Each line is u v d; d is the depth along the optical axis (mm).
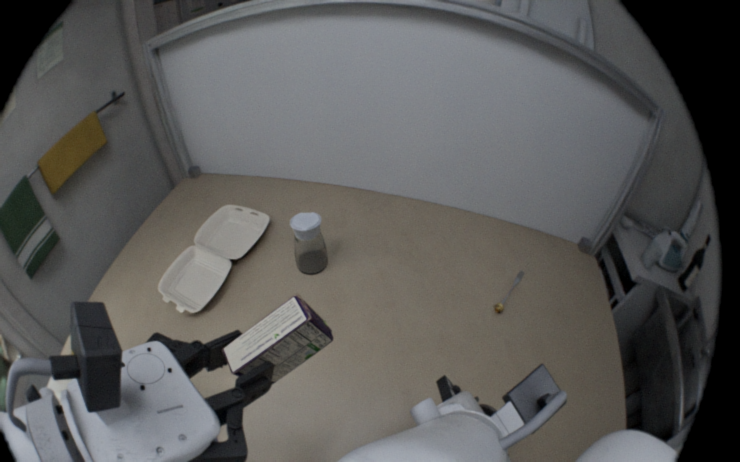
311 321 220
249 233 738
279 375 263
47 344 587
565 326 532
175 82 666
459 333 546
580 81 370
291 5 429
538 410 163
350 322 572
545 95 446
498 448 112
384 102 616
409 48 490
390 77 560
